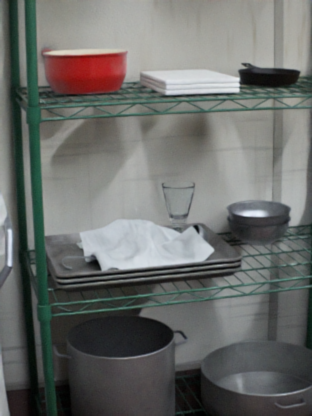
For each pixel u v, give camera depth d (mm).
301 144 2371
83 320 2322
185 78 1876
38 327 2291
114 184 2249
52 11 2089
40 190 1732
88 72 1851
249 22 2239
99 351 2237
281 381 2363
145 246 1993
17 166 2133
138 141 2238
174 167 2284
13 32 2044
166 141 2259
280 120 2333
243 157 2332
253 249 2411
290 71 2115
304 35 2292
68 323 2312
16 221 2200
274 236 2169
